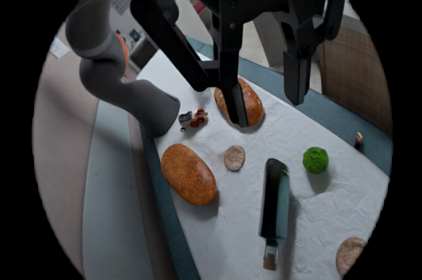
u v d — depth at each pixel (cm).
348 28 28.0
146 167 81.3
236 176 47.4
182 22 167.5
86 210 38.2
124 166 65.2
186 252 45.4
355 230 26.8
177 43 8.4
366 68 30.6
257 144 48.1
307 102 44.8
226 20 7.7
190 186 47.8
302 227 32.8
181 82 93.4
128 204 52.6
